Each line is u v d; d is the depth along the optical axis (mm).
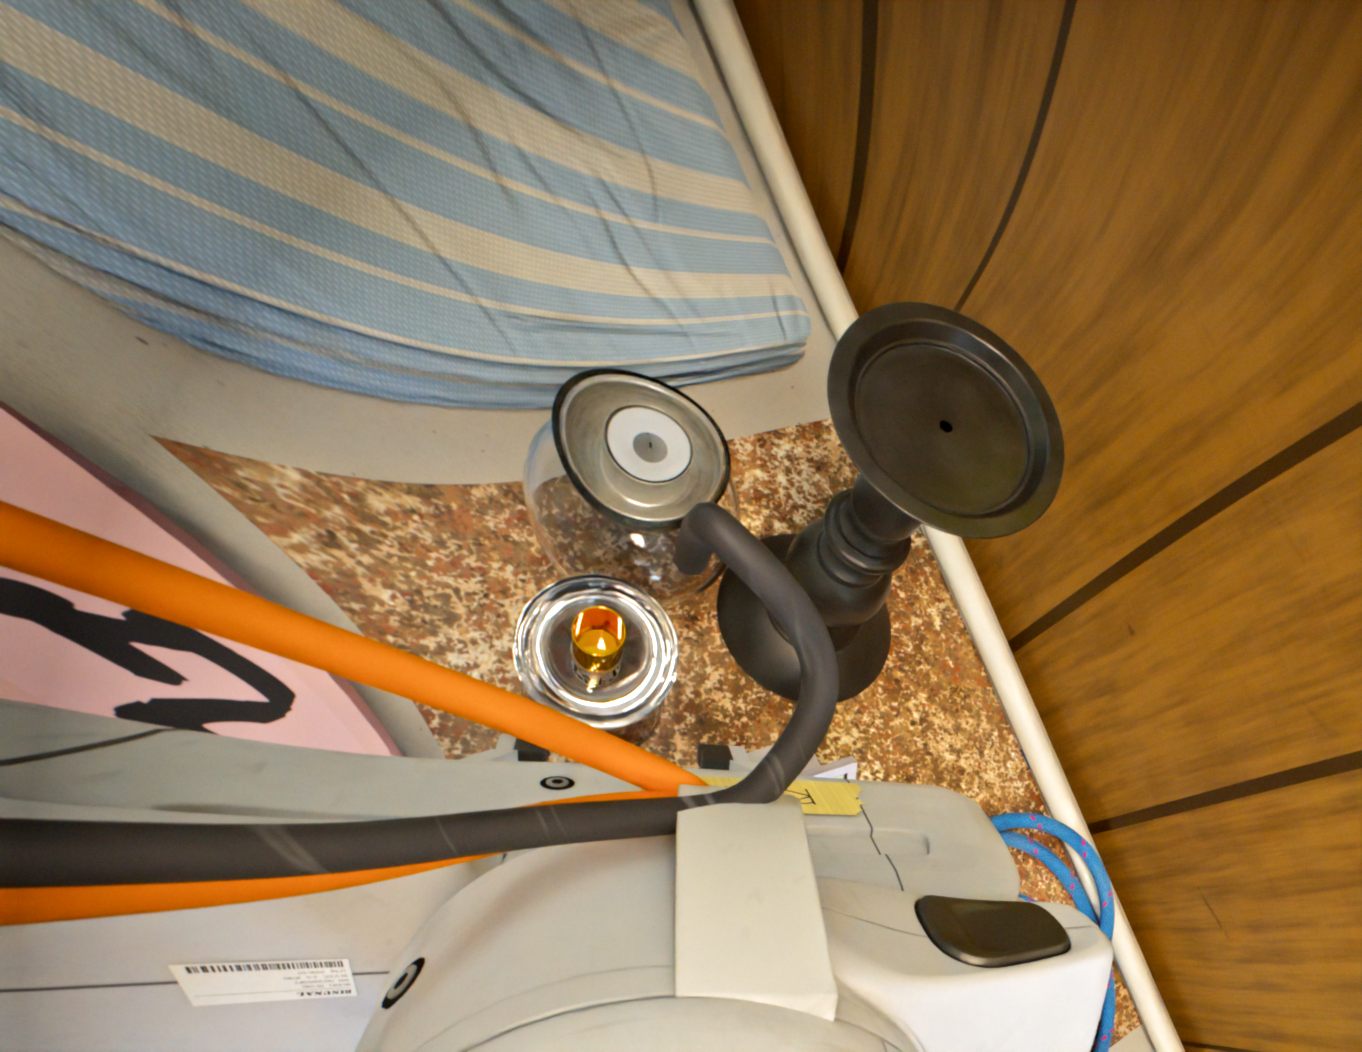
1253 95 314
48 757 150
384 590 390
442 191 392
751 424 490
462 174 396
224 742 167
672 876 115
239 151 369
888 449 303
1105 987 162
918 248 474
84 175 353
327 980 138
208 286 364
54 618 319
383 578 391
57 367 370
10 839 75
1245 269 333
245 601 90
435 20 402
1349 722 412
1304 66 301
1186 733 507
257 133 372
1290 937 521
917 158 447
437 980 97
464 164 397
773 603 113
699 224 442
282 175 372
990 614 551
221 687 327
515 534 418
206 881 80
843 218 515
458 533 406
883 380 303
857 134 477
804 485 507
